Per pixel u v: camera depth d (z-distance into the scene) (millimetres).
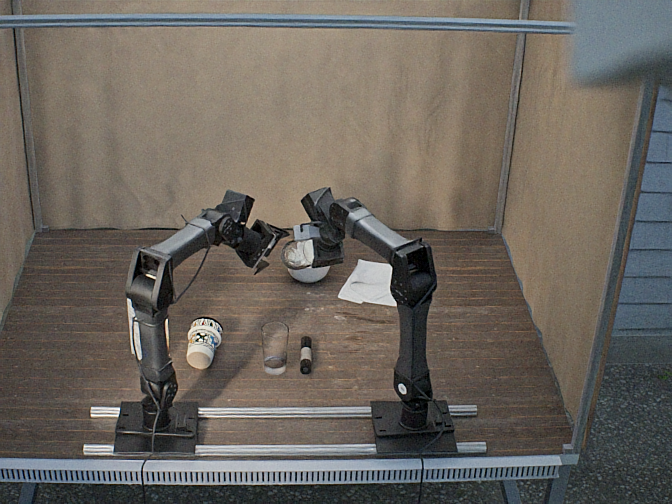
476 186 3352
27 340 2815
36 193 3228
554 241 2812
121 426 2486
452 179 3325
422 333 2429
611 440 3625
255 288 3084
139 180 3259
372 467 2465
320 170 3279
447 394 2704
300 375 2747
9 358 2743
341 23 1945
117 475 2423
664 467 3510
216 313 2968
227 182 3284
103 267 3143
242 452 2463
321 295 3068
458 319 2992
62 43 3019
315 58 3098
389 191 3338
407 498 3354
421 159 3286
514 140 3244
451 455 2506
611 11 290
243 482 2456
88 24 1907
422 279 2369
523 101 3141
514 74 3134
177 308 2980
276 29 3040
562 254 2725
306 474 2459
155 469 2423
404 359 2455
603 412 3756
